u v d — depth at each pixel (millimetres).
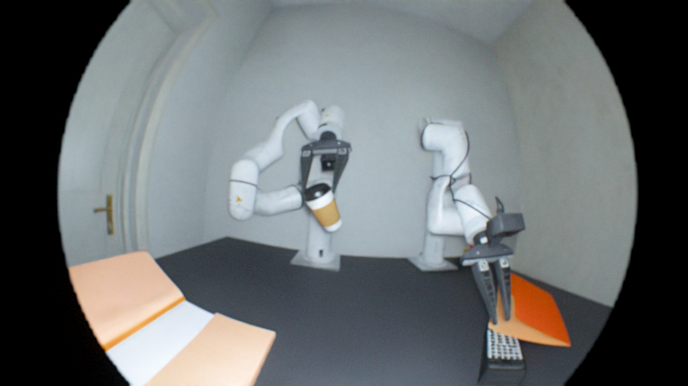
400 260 728
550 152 567
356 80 843
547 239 561
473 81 862
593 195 234
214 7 365
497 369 88
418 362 176
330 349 212
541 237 615
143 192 367
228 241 671
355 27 861
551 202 567
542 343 87
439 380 127
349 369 170
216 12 396
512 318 196
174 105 462
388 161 829
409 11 861
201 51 480
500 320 203
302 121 520
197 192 736
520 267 738
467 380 108
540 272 551
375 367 174
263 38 849
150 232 408
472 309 304
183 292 235
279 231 809
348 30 858
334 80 841
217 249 546
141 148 336
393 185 826
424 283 489
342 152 437
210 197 808
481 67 871
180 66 393
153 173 425
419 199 826
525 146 793
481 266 248
